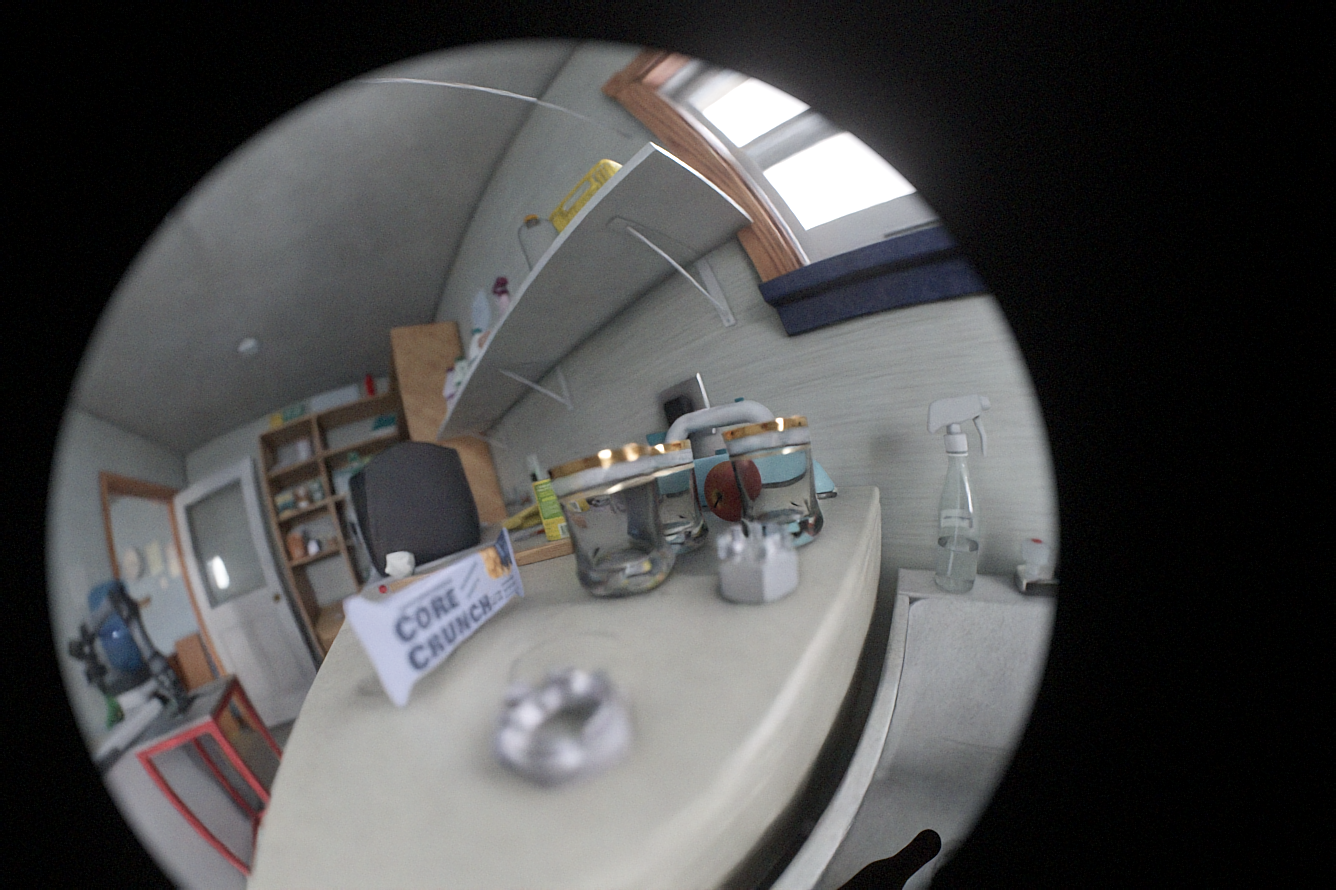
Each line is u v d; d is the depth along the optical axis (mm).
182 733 319
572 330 630
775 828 130
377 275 1034
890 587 292
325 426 1922
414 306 1445
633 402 660
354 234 689
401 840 61
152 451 856
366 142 263
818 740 128
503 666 165
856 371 252
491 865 53
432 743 110
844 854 141
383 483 645
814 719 103
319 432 1786
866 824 157
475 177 616
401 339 1228
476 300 1104
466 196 717
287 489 1888
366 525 639
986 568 127
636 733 93
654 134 217
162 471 998
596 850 54
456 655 192
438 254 1062
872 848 117
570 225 284
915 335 142
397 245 883
